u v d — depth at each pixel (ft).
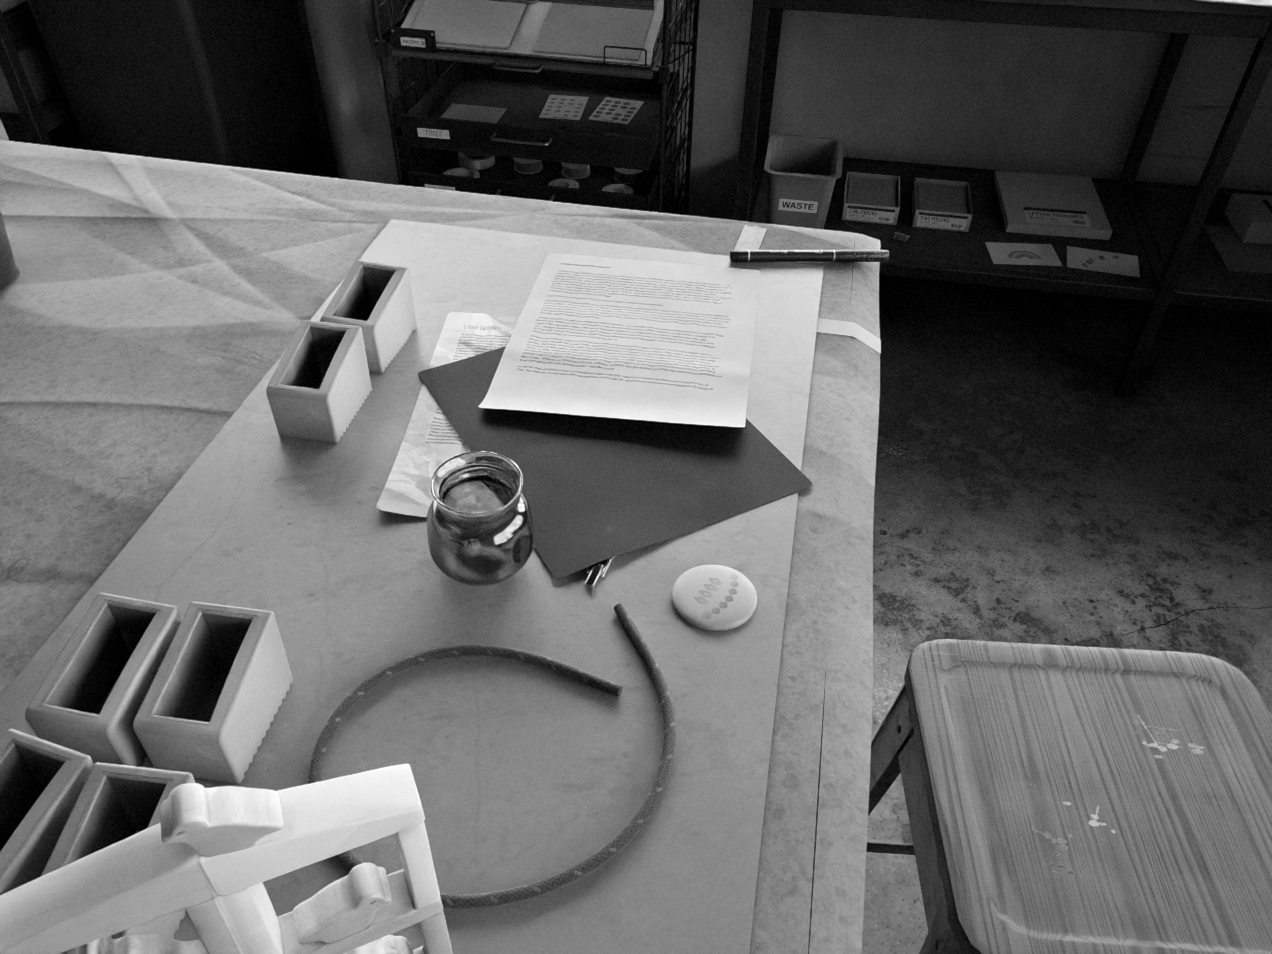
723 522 2.436
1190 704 3.096
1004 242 7.783
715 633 2.176
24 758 1.746
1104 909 2.614
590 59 7.119
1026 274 7.423
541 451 2.617
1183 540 6.686
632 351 2.963
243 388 2.825
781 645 2.154
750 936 1.691
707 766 1.931
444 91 8.416
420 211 3.636
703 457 2.614
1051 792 2.861
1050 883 2.662
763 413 2.762
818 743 1.983
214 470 2.552
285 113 8.619
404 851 1.231
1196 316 8.747
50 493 2.492
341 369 2.599
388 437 2.661
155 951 1.219
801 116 8.880
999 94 8.463
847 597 2.286
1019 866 2.695
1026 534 6.705
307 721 1.995
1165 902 2.632
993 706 3.076
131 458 2.594
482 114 8.218
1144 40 8.020
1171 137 8.434
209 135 7.752
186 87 7.524
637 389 2.823
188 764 1.868
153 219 3.552
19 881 1.622
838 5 6.474
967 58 8.334
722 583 2.259
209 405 2.765
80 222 3.524
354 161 8.543
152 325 3.054
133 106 7.714
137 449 2.621
